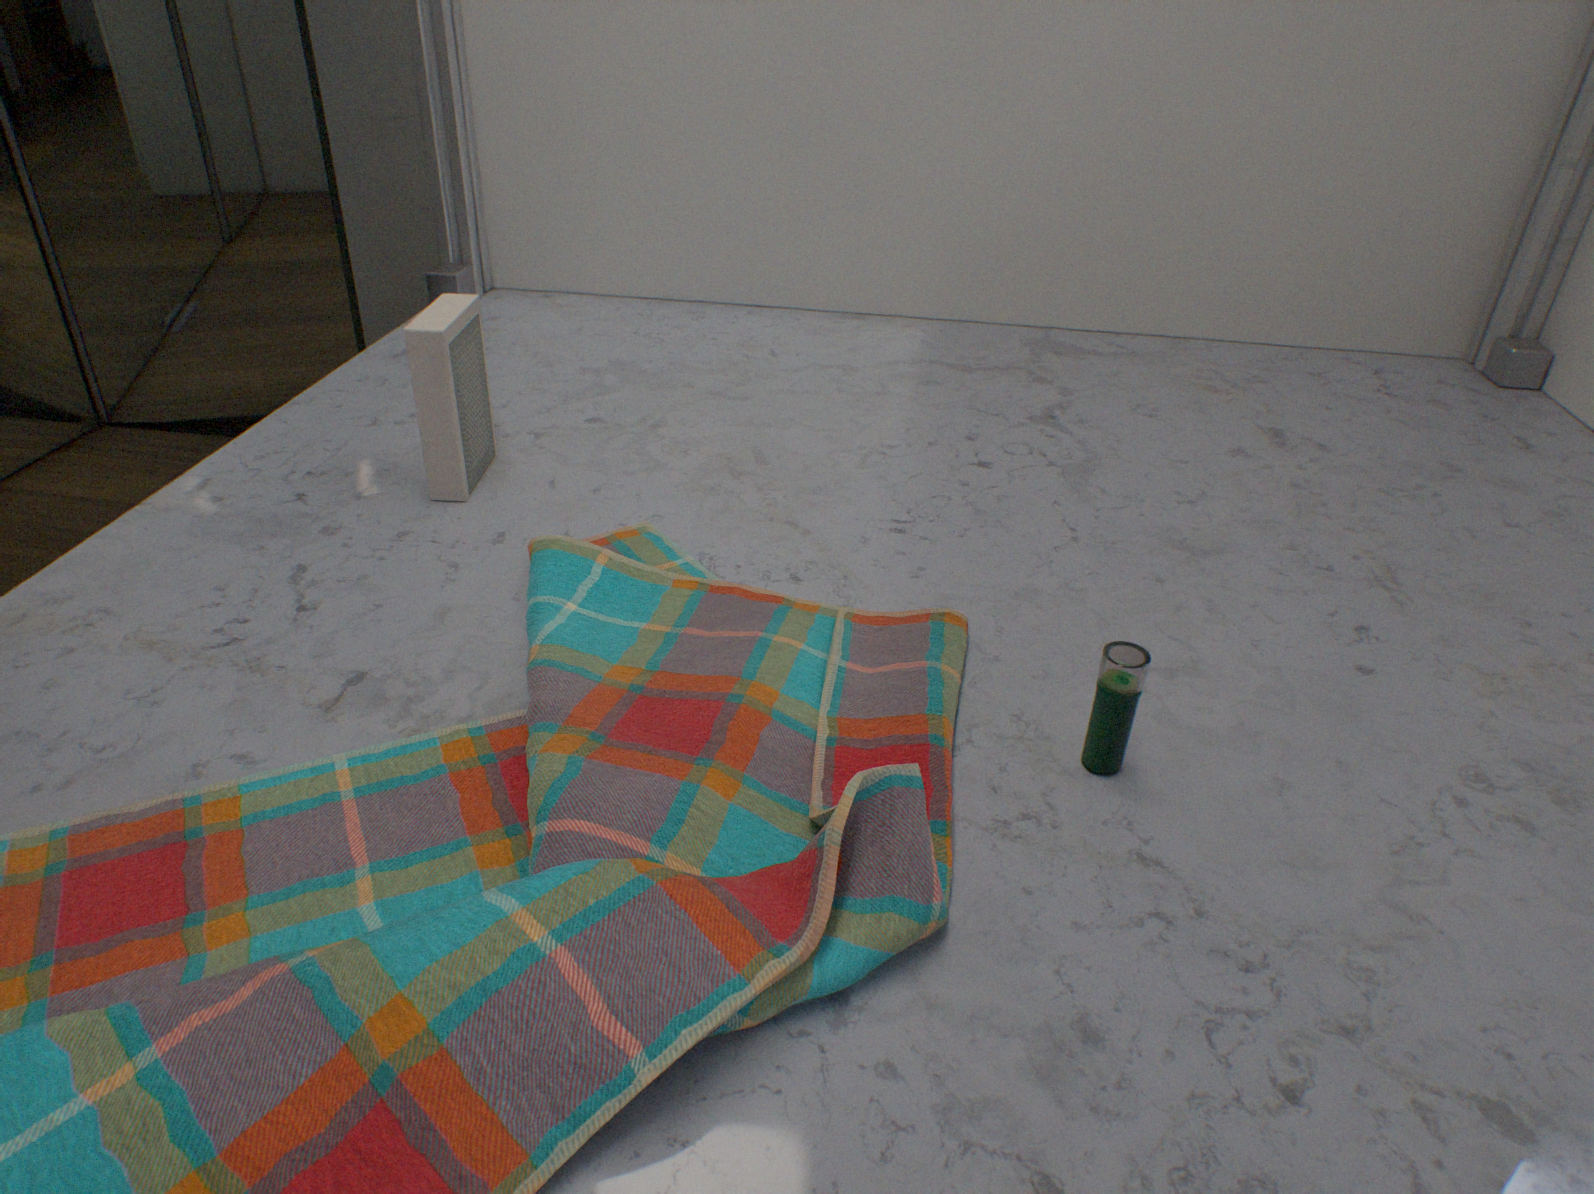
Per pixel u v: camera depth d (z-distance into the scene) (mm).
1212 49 719
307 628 457
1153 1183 262
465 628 460
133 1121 251
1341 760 400
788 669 423
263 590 482
